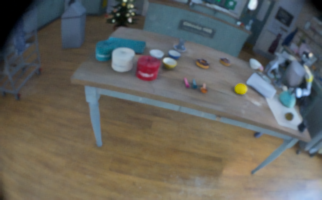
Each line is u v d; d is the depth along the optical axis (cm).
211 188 149.0
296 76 142.4
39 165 114.8
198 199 139.1
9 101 139.2
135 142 160.1
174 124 186.4
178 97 90.8
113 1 376.1
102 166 136.0
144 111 187.3
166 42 133.9
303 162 205.3
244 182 160.6
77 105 168.2
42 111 149.3
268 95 113.7
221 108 94.6
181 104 91.5
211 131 193.8
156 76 96.0
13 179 94.2
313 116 187.8
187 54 127.6
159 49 122.3
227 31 246.3
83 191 117.0
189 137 180.3
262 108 108.3
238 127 210.7
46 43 236.9
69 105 165.1
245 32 240.4
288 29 379.7
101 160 139.1
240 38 252.1
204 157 169.0
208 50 145.5
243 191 153.5
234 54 278.5
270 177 172.3
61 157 127.9
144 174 142.4
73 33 216.3
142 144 160.7
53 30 278.1
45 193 102.6
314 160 217.4
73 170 124.9
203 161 165.7
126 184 132.3
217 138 189.4
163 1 218.4
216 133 193.9
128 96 99.5
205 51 141.8
